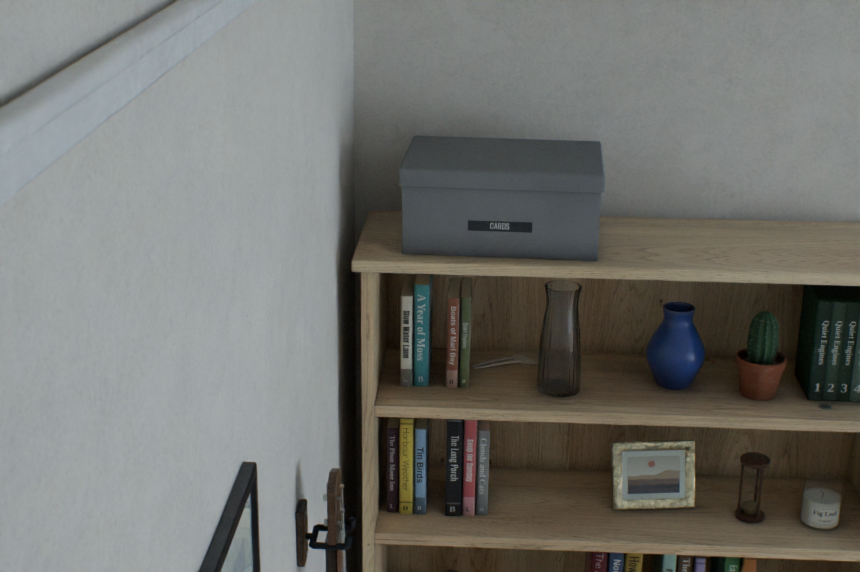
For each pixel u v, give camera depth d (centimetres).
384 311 266.8
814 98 257.7
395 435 259.8
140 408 108.5
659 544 254.9
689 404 250.6
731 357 272.1
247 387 156.1
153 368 112.4
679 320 252.6
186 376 124.6
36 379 83.5
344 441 262.9
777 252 244.4
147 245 109.3
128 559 106.2
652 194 265.6
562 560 290.1
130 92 98.4
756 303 268.6
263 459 168.7
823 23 253.0
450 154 245.5
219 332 139.2
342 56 241.4
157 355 113.6
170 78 115.4
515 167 237.2
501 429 280.8
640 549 255.5
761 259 240.5
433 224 239.1
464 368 255.5
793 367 267.5
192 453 128.1
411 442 259.3
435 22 257.0
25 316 81.2
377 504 263.0
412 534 257.3
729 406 249.9
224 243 140.5
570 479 278.7
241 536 149.0
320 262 218.8
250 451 159.3
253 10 153.2
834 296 247.9
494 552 290.4
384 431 275.5
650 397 253.4
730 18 253.7
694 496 267.1
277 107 171.8
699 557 264.1
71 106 82.2
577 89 259.7
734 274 234.7
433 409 248.4
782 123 259.6
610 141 262.6
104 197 96.9
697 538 256.9
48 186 84.7
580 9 254.7
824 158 261.4
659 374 255.6
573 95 260.1
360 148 265.9
